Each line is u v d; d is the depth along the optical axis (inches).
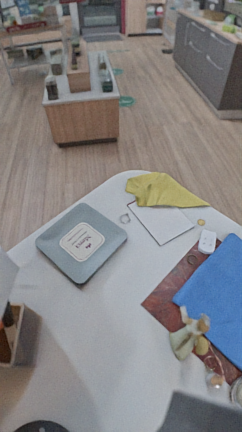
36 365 14.35
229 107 99.05
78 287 17.59
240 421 3.86
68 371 14.16
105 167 85.20
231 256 18.34
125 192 23.41
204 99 114.92
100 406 12.94
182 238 20.02
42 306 16.75
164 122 102.78
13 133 100.77
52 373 14.08
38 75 141.80
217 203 73.83
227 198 75.03
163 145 92.49
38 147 93.60
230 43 79.70
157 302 16.74
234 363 13.71
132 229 20.68
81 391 13.46
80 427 12.22
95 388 13.56
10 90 129.79
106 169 84.53
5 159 89.69
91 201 22.77
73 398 13.21
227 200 74.52
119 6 182.99
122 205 22.38
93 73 89.93
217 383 12.67
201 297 16.44
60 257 18.75
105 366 14.34
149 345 15.06
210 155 88.37
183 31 117.74
